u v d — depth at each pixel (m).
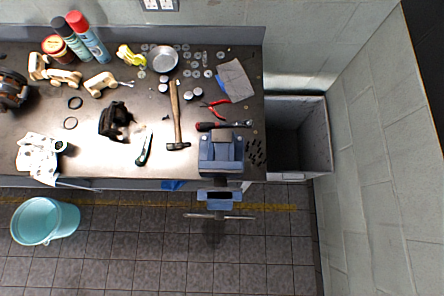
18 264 1.637
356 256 1.124
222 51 1.088
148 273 1.611
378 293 0.960
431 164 0.727
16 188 1.802
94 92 0.982
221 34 1.038
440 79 0.703
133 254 1.649
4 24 1.022
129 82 1.032
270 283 1.585
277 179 1.689
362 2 0.886
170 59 1.066
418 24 0.789
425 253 0.742
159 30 1.025
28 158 0.905
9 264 1.637
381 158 0.960
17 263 1.639
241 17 0.967
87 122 0.983
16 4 0.934
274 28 1.018
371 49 1.042
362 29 1.011
